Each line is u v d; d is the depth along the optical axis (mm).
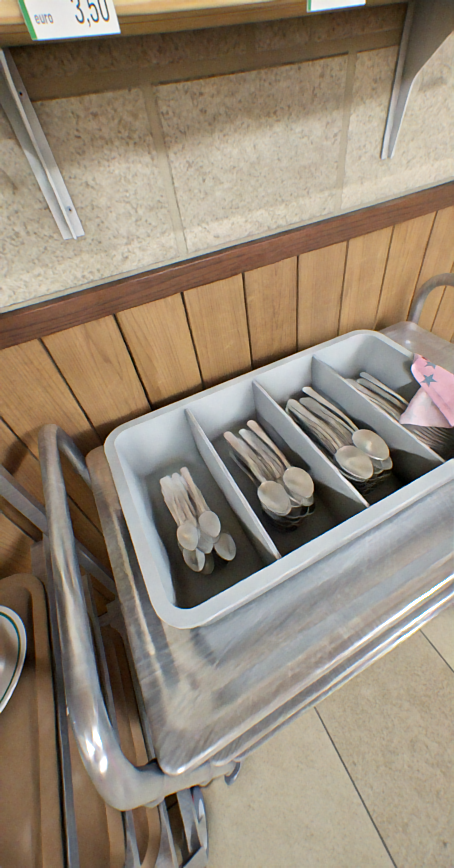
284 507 445
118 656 856
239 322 654
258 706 359
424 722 925
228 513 522
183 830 757
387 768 875
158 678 384
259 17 367
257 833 826
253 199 533
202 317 611
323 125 515
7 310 475
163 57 395
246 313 655
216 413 594
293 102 479
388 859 785
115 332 554
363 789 856
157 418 544
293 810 844
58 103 378
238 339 678
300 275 652
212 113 444
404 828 812
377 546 468
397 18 480
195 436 565
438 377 537
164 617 340
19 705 511
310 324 743
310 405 593
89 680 284
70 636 304
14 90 306
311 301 704
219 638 411
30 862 411
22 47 347
